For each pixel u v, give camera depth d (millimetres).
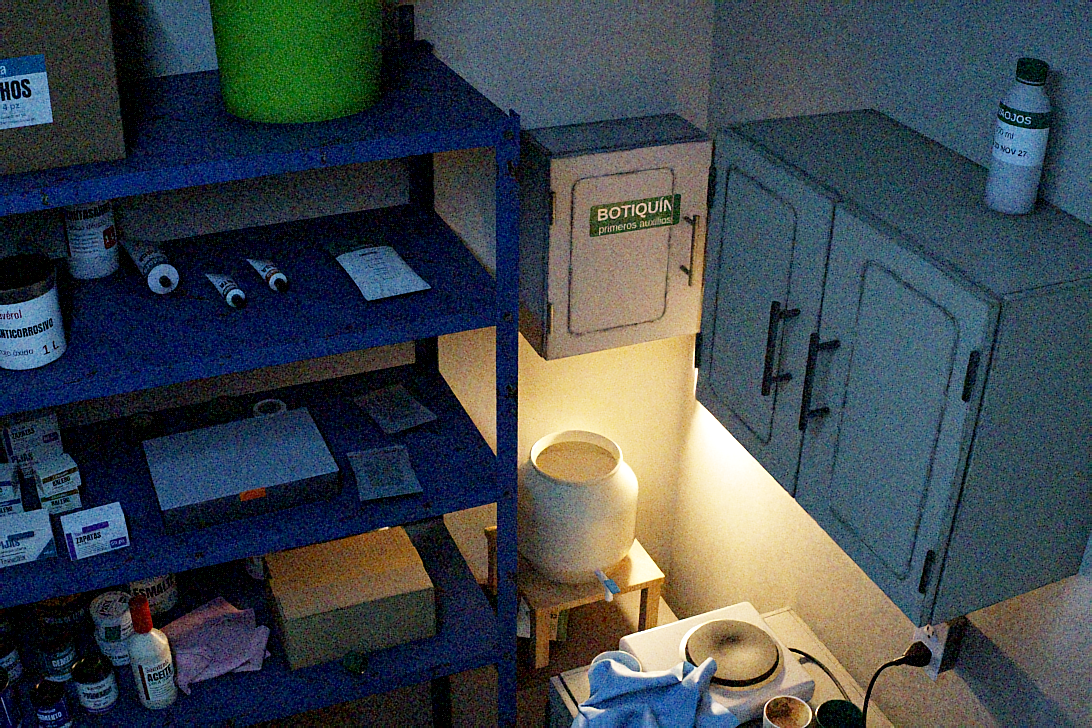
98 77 1469
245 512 1852
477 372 2390
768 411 1745
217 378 2175
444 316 1765
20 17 1399
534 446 2383
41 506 1852
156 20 1841
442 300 1809
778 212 1626
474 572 2628
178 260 1920
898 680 2033
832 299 1543
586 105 2210
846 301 1514
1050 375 1354
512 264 1763
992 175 1469
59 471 1827
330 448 2035
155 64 1873
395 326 1740
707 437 2560
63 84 1457
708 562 2657
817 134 1713
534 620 2344
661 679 1960
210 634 2122
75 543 1744
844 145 1676
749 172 1676
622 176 2133
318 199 2093
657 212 2196
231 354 1659
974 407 1327
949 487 1381
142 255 1842
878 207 1479
